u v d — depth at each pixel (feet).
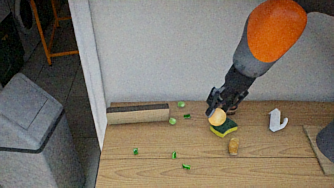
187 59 3.943
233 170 3.495
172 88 4.319
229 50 3.810
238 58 2.443
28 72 10.254
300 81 4.116
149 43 3.779
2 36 8.762
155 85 4.287
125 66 4.055
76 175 6.291
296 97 4.339
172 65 4.023
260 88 4.252
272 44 2.201
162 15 3.481
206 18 3.488
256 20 2.171
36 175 5.184
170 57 3.928
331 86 4.143
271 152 3.654
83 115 8.444
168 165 3.593
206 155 3.669
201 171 3.508
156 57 3.935
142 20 3.538
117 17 3.514
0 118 4.262
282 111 4.165
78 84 9.518
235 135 3.878
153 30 3.637
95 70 4.038
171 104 4.364
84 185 6.788
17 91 4.623
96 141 7.710
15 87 4.620
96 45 3.815
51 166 5.118
